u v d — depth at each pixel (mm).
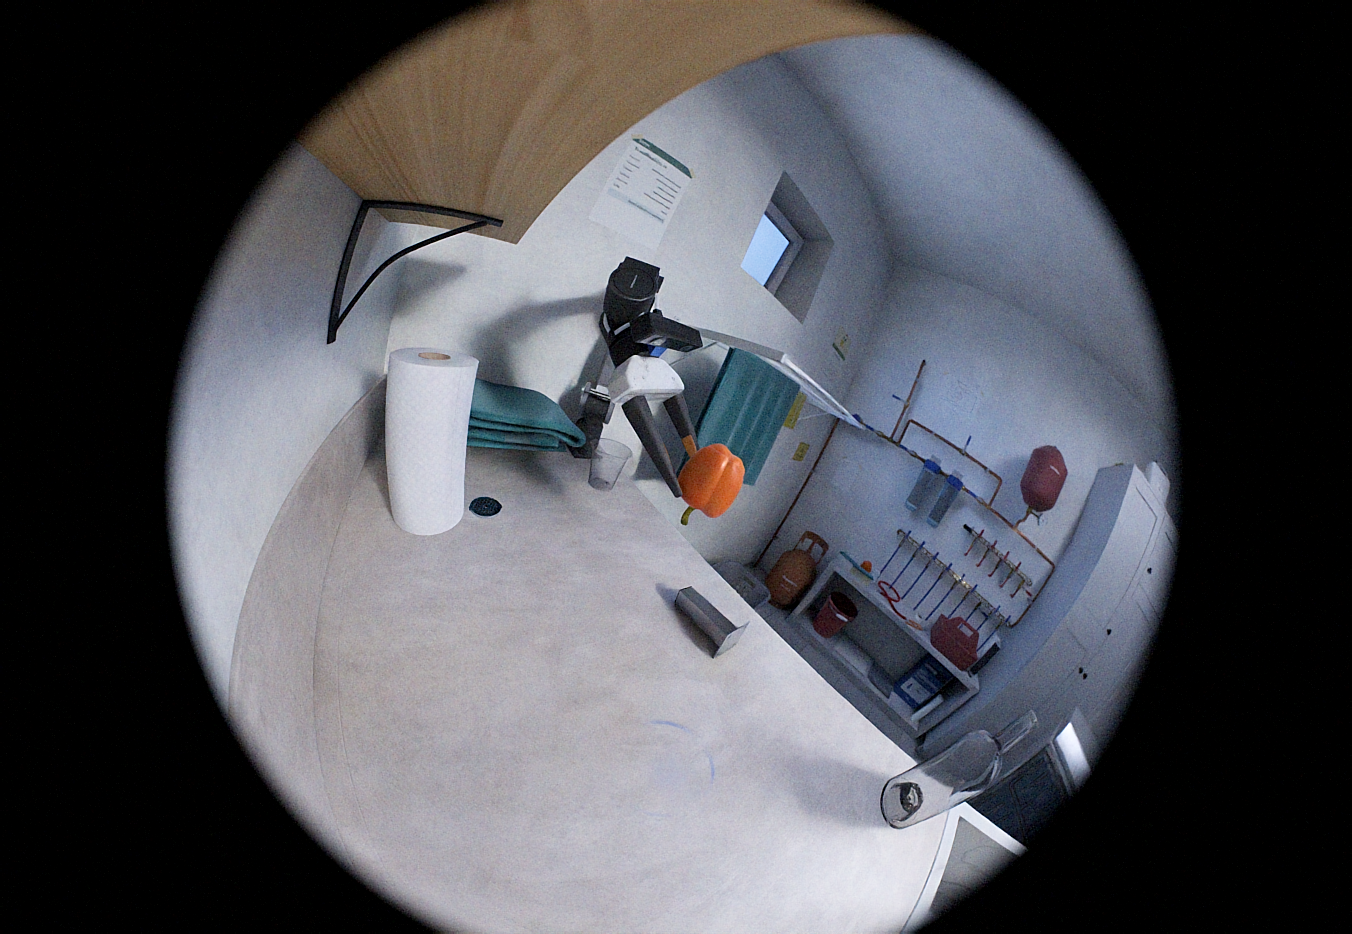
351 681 103
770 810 152
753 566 2261
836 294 1173
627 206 518
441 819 59
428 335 435
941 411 1300
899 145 421
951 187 440
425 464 268
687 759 201
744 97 369
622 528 527
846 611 1672
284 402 86
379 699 113
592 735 197
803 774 195
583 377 733
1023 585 790
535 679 226
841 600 1720
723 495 330
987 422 1058
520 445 481
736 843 116
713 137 462
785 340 1131
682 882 73
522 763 144
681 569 486
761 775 193
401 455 246
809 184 707
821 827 126
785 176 663
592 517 520
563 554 407
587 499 566
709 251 715
